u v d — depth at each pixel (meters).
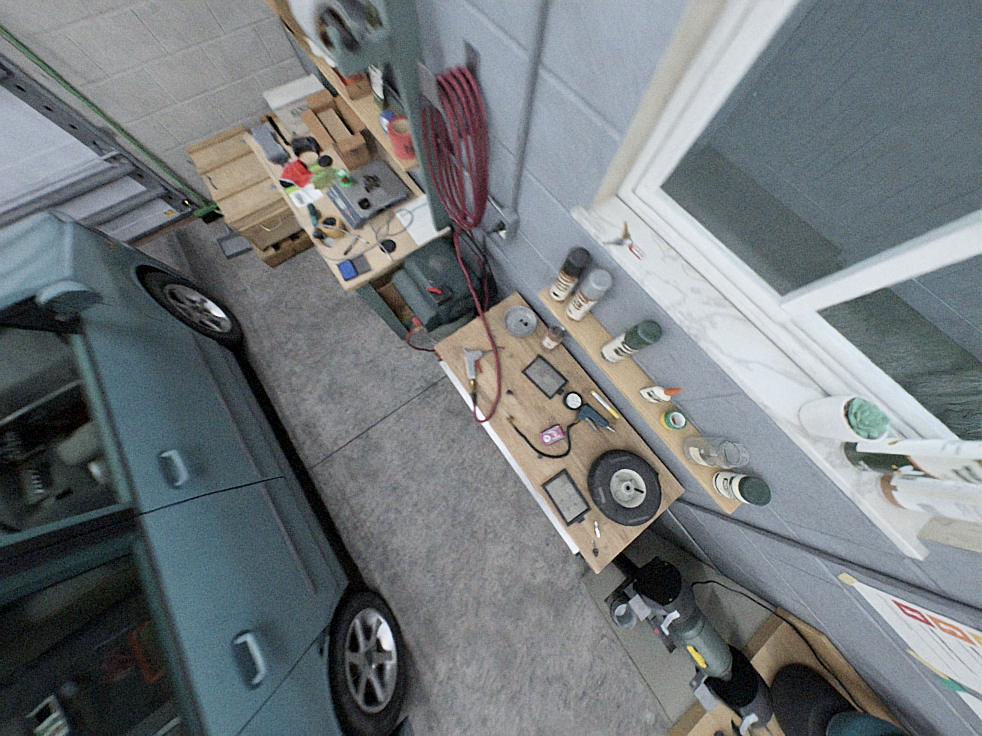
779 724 0.790
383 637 1.465
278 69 2.012
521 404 1.011
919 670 0.591
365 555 1.679
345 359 2.017
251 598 0.979
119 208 2.029
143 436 1.012
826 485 0.515
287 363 2.002
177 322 1.499
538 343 1.078
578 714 1.490
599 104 0.451
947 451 0.367
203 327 1.683
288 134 1.467
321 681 1.015
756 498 0.607
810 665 0.844
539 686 1.520
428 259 1.106
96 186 1.872
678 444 0.720
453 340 1.076
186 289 1.788
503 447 1.044
